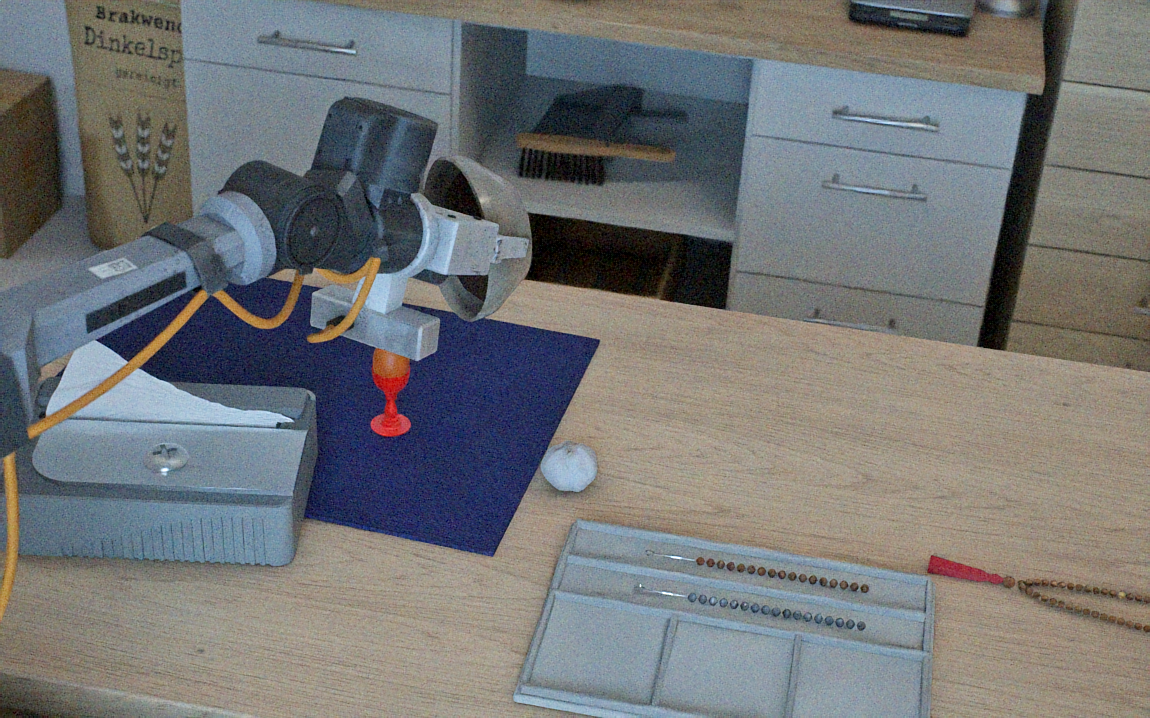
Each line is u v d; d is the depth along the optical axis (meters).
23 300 0.973
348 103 1.143
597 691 1.408
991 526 1.636
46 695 1.403
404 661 1.436
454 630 1.471
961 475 1.702
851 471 1.697
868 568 1.547
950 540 1.615
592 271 3.531
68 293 0.985
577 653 1.444
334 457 1.660
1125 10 2.810
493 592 1.515
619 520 1.611
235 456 1.541
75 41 3.561
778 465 1.699
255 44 3.020
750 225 3.014
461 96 3.034
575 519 1.609
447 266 1.222
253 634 1.453
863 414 1.783
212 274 1.048
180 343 1.812
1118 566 1.596
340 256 1.141
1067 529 1.639
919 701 1.419
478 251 1.255
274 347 1.816
